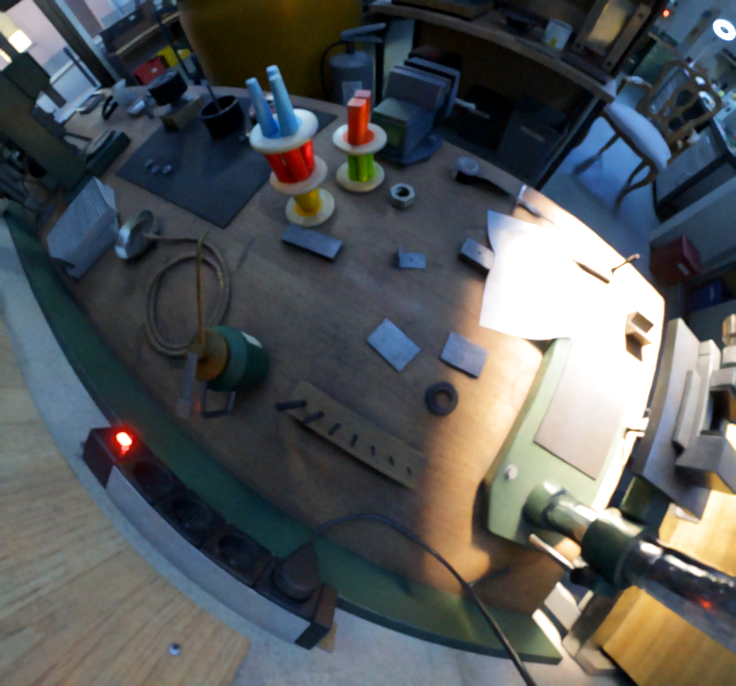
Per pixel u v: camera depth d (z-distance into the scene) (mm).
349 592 214
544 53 560
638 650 135
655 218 1326
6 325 166
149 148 425
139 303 357
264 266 363
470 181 378
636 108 908
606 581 128
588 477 284
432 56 930
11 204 373
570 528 200
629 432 310
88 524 102
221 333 266
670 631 118
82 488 121
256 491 313
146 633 70
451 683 134
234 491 280
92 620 55
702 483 108
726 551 119
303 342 345
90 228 328
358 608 199
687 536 186
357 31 618
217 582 142
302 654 127
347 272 361
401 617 202
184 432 321
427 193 384
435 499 311
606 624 191
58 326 253
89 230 328
